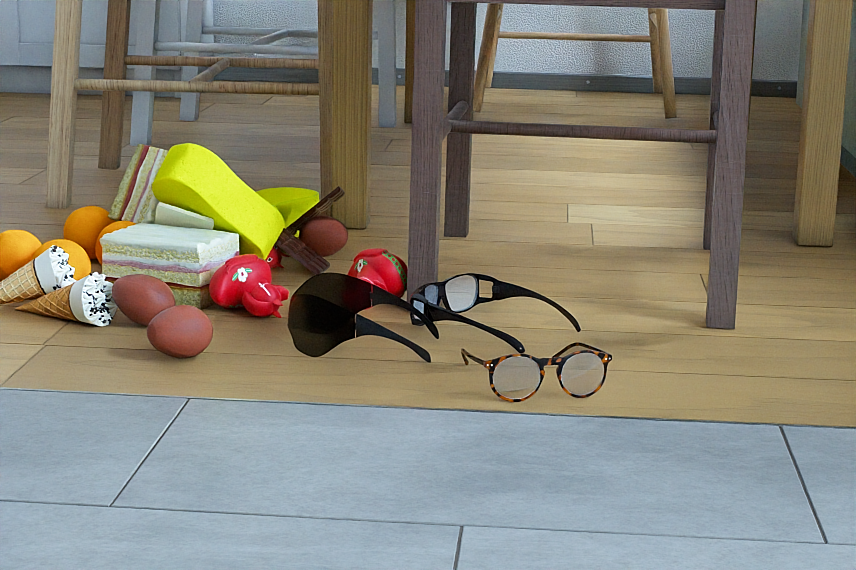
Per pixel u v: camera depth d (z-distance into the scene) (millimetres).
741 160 1898
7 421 1553
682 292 2107
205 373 1720
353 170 2430
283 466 1449
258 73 4266
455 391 1675
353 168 2429
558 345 1852
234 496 1375
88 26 3884
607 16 4159
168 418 1572
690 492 1404
